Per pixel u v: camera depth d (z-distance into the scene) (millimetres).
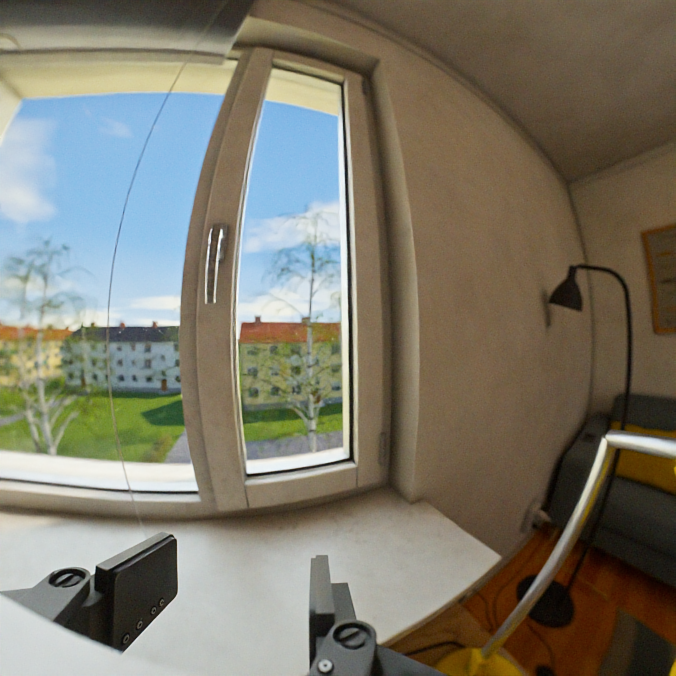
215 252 307
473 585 188
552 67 433
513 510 620
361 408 445
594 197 978
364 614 170
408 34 478
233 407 356
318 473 410
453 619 189
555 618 319
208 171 363
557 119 672
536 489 708
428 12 380
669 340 623
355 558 273
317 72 452
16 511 159
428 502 428
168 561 52
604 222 952
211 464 333
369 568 250
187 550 245
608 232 939
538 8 259
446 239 465
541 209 776
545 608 368
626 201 774
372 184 478
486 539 551
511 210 622
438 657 136
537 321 646
